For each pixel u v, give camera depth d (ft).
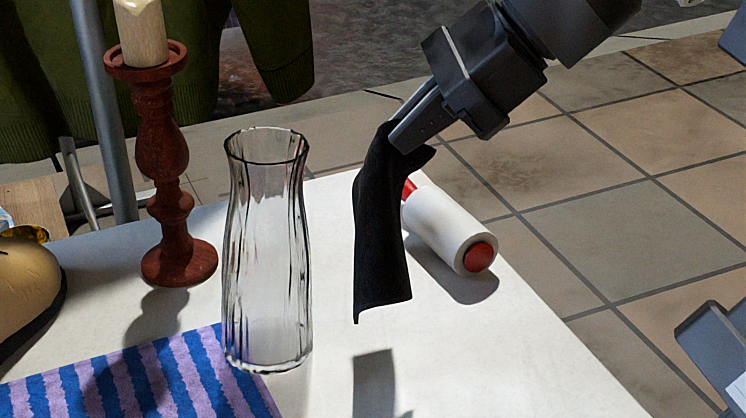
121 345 2.902
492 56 2.319
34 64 4.154
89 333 2.952
